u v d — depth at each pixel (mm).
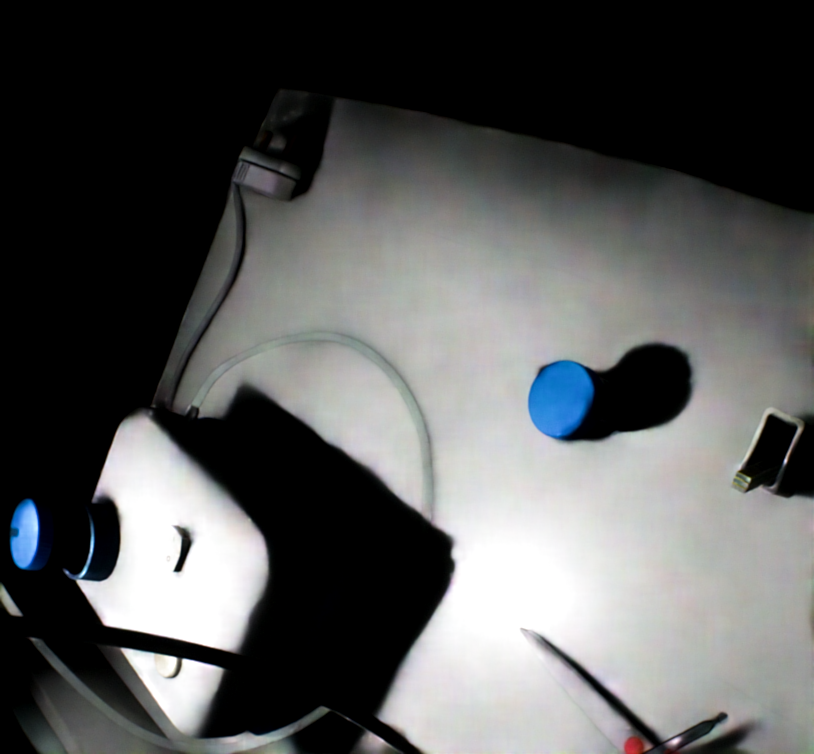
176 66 1434
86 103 1382
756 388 419
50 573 906
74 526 558
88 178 1047
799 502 394
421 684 523
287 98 721
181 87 2683
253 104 1569
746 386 423
